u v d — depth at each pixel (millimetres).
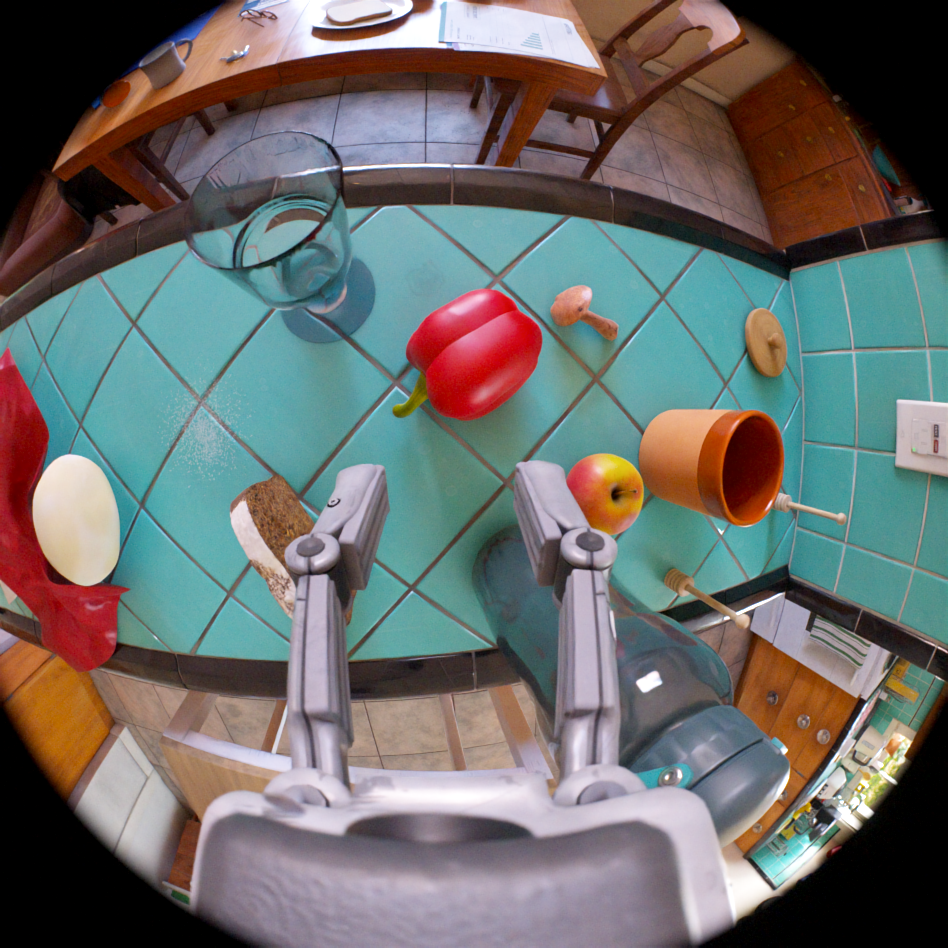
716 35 281
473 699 1348
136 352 226
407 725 1316
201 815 256
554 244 279
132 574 246
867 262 202
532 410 293
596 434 305
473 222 265
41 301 180
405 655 301
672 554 337
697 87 1127
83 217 577
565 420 299
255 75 320
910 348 178
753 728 80
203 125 772
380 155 1024
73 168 257
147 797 911
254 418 256
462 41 356
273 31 278
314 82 897
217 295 236
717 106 1212
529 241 275
